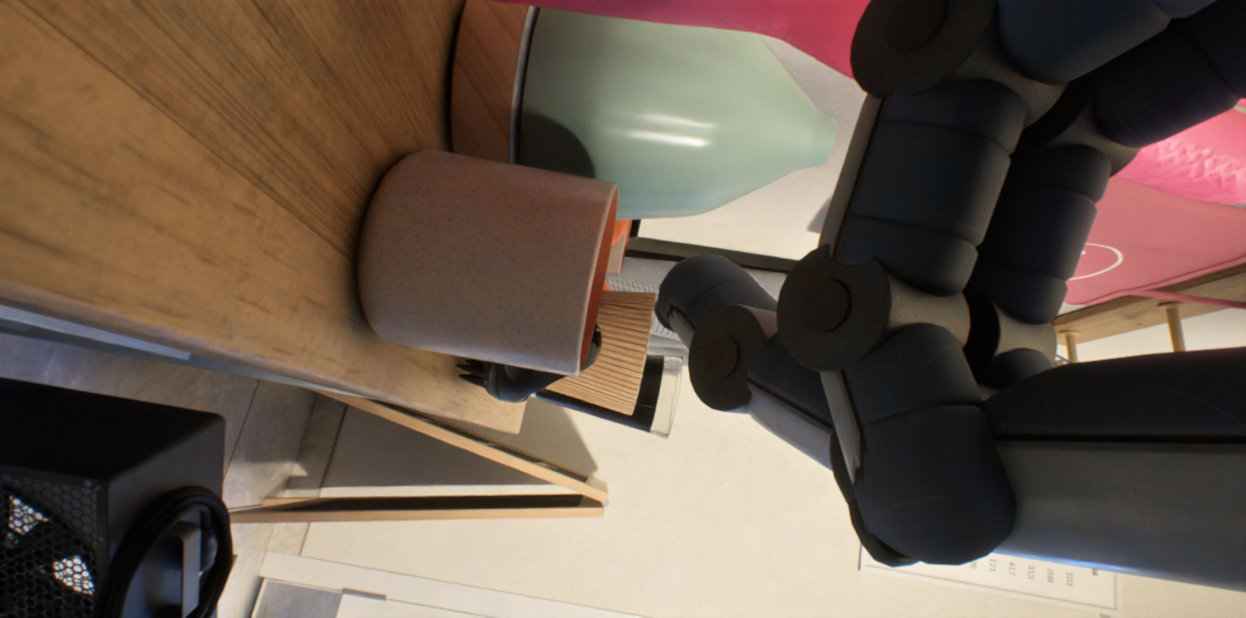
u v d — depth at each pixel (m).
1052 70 0.064
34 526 0.606
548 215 0.209
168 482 0.644
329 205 0.189
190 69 0.125
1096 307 0.905
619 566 1.521
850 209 0.072
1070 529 0.059
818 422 0.083
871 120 0.072
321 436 1.553
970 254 0.070
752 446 1.613
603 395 0.468
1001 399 0.065
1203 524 0.050
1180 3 0.057
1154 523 0.053
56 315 0.118
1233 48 0.066
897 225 0.068
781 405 0.089
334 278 0.201
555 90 0.256
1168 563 0.054
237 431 1.269
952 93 0.066
